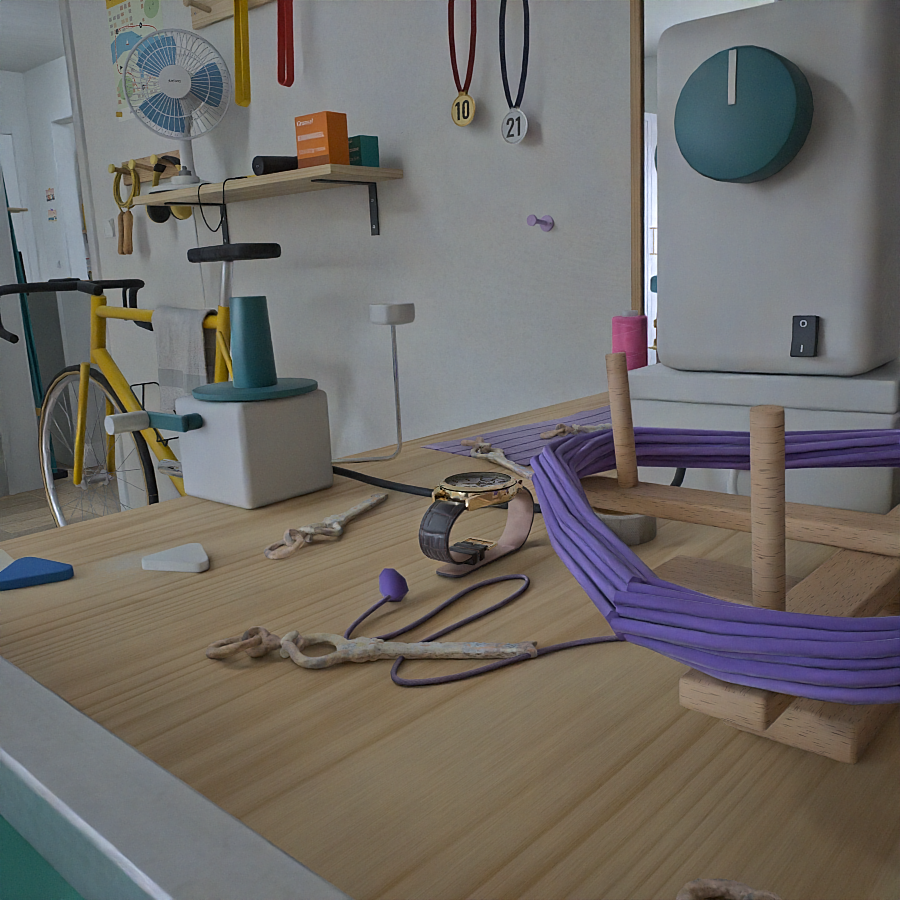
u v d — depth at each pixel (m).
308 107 2.160
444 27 1.847
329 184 2.054
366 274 2.131
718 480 0.566
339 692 0.338
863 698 0.221
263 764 0.290
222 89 2.367
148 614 0.427
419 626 0.398
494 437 0.827
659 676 0.339
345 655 0.362
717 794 0.263
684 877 0.228
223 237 2.467
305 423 0.636
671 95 0.540
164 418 0.625
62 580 0.481
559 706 0.320
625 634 0.267
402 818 0.258
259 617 0.417
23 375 3.926
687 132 0.506
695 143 0.504
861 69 0.474
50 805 0.203
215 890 0.170
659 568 0.418
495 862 0.237
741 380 0.545
